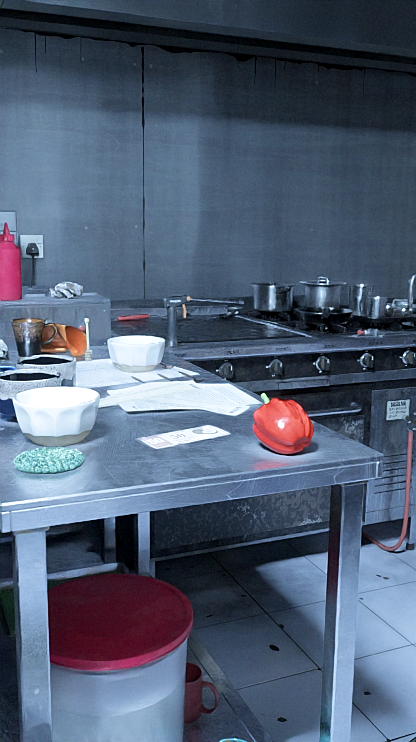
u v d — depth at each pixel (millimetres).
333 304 3182
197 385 1624
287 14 2522
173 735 1383
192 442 1213
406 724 1906
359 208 3543
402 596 2566
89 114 2973
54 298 2205
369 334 2607
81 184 3010
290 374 2545
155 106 3070
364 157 3503
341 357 2614
